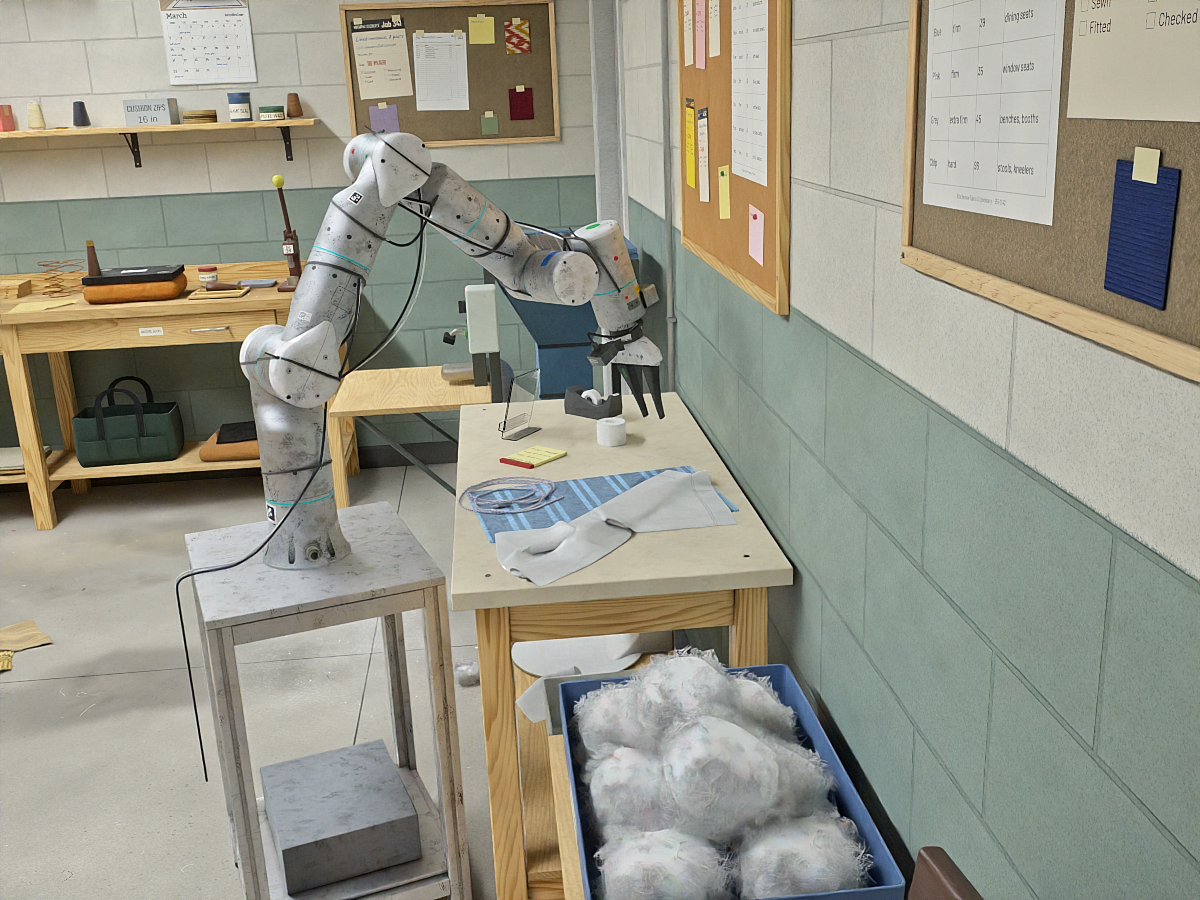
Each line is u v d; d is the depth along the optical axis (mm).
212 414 5087
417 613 3733
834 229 1640
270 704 3206
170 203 4820
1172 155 811
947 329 1257
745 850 1456
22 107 4659
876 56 1422
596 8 4666
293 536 2124
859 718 1677
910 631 1437
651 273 3515
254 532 2321
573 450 2615
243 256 4910
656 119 3213
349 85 4745
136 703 3241
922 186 1277
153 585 4034
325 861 2209
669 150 2973
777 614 2150
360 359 5083
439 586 2076
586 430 2764
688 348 2937
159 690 3308
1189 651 846
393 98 4781
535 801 2303
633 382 2397
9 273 4835
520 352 5145
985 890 1255
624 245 2256
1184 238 804
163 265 4645
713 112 2363
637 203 3729
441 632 2102
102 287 4402
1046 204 997
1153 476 878
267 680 3340
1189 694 850
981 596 1214
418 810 2444
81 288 4846
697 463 2491
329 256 1992
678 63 2696
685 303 2937
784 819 1468
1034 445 1070
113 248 4848
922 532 1373
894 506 1466
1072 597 1017
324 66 4728
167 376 5021
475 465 2537
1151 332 844
